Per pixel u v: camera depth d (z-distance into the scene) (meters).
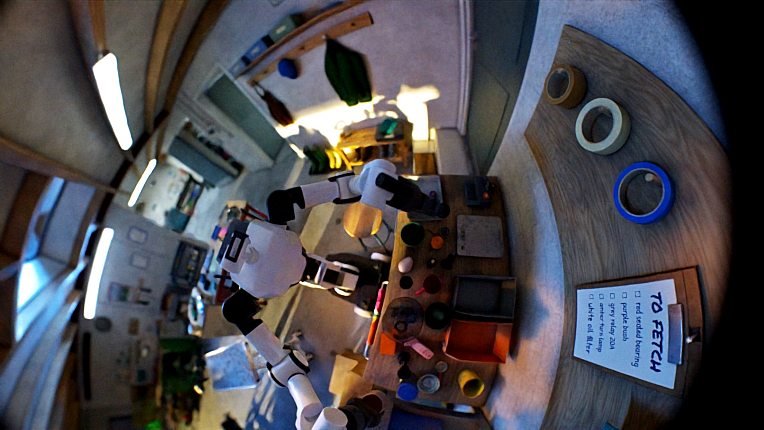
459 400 0.321
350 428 0.199
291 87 1.514
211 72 1.286
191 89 1.512
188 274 2.366
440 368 0.432
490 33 0.363
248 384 0.672
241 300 0.454
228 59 1.158
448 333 0.460
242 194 3.507
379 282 1.334
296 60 1.195
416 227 0.730
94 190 0.785
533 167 0.341
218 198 4.263
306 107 1.766
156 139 2.695
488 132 0.759
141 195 3.686
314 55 1.130
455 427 0.242
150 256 1.836
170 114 1.995
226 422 0.901
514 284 0.368
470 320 0.423
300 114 1.888
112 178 1.199
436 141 1.494
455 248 0.633
